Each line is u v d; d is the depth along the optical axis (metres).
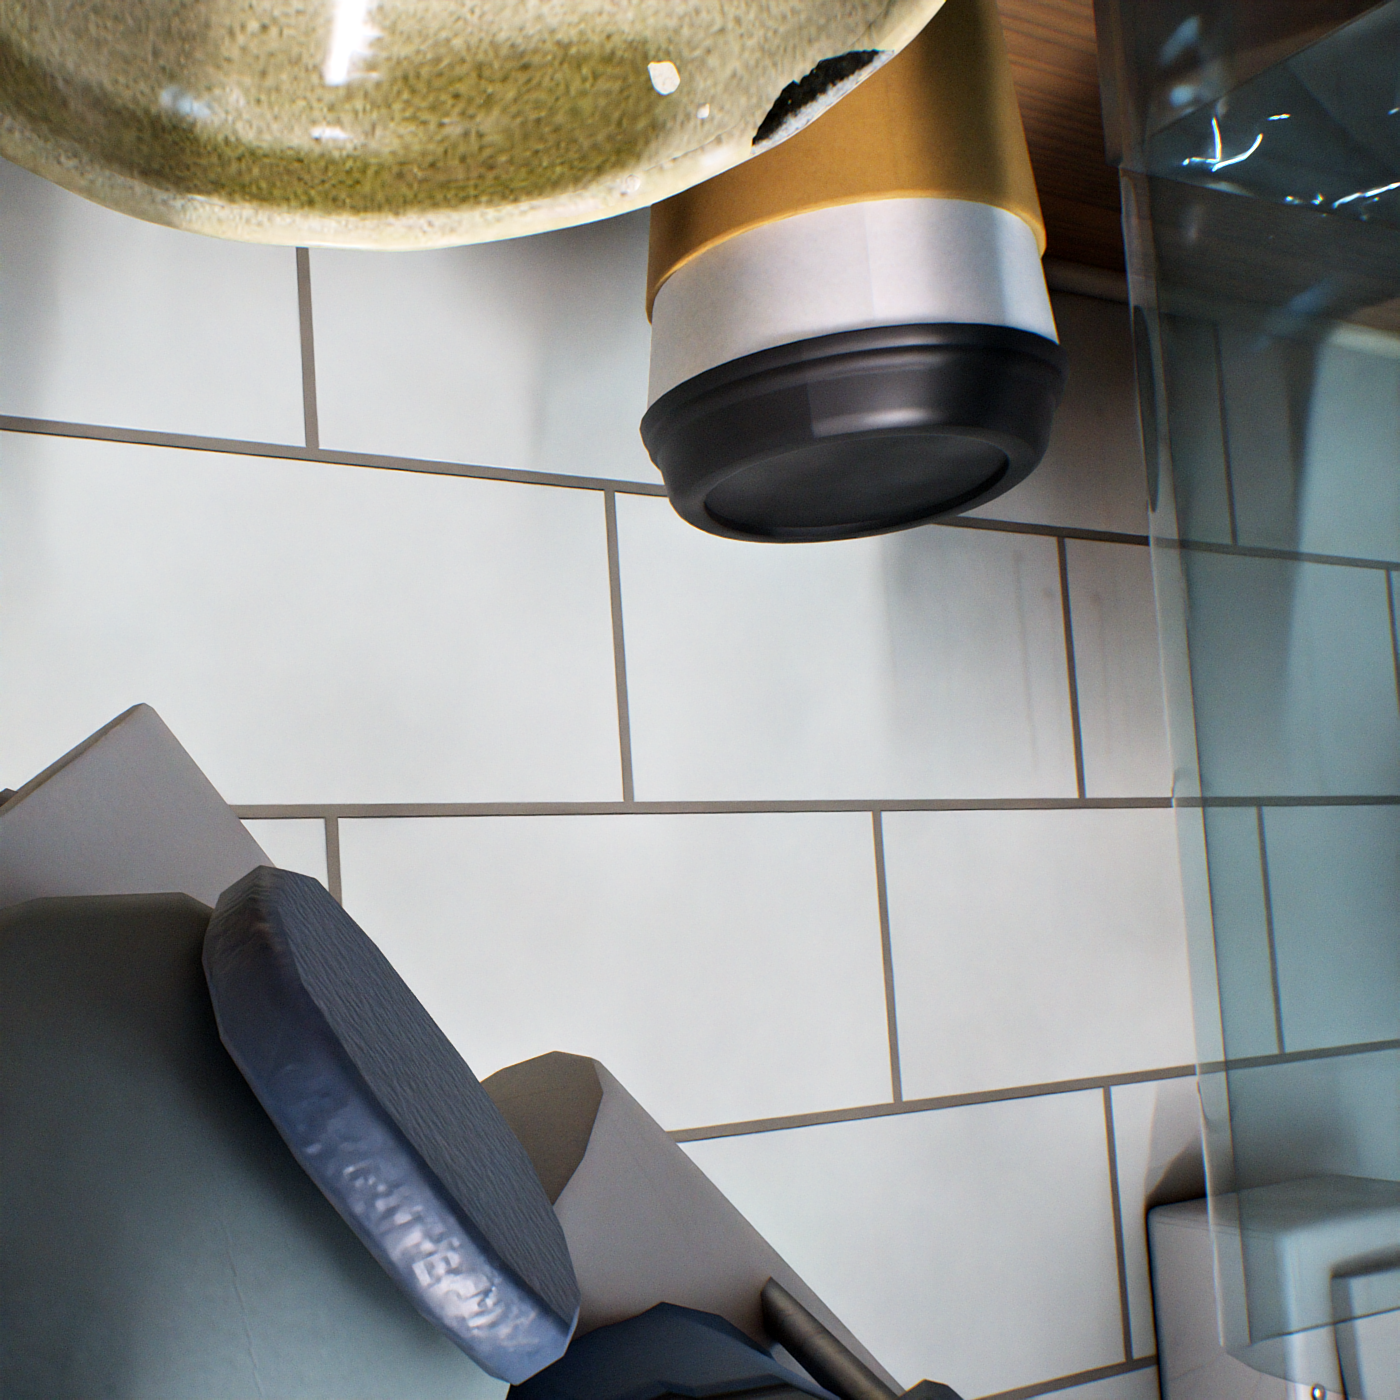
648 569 0.351
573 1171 0.066
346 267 0.322
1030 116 0.338
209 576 0.302
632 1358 0.058
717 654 0.358
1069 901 0.403
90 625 0.291
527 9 0.215
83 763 0.060
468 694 0.327
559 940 0.332
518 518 0.336
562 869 0.333
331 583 0.314
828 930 0.365
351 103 0.223
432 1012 0.316
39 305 0.292
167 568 0.299
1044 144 0.351
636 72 0.214
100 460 0.294
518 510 0.336
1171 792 0.425
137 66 0.210
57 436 0.291
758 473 0.243
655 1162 0.070
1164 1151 0.411
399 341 0.326
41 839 0.058
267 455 0.310
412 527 0.324
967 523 0.398
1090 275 0.420
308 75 0.220
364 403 0.321
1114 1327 0.397
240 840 0.067
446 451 0.329
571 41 0.215
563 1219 0.065
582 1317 0.064
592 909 0.336
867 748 0.376
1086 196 0.378
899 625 0.384
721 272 0.230
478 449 0.333
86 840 0.059
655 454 0.252
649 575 0.351
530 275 0.343
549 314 0.344
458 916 0.321
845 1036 0.365
